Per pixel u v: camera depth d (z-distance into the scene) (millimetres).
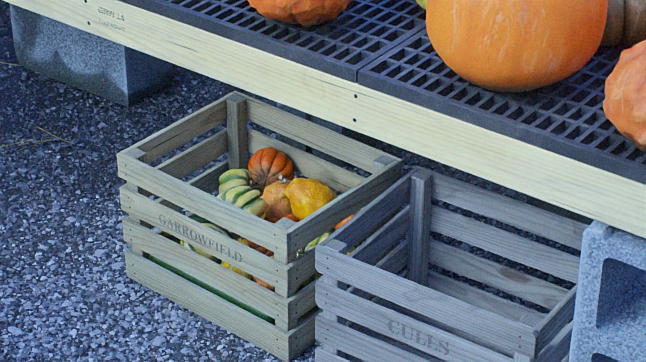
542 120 2300
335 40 2532
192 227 2943
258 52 2557
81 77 3846
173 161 3139
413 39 2534
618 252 2242
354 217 2810
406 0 2667
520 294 2948
